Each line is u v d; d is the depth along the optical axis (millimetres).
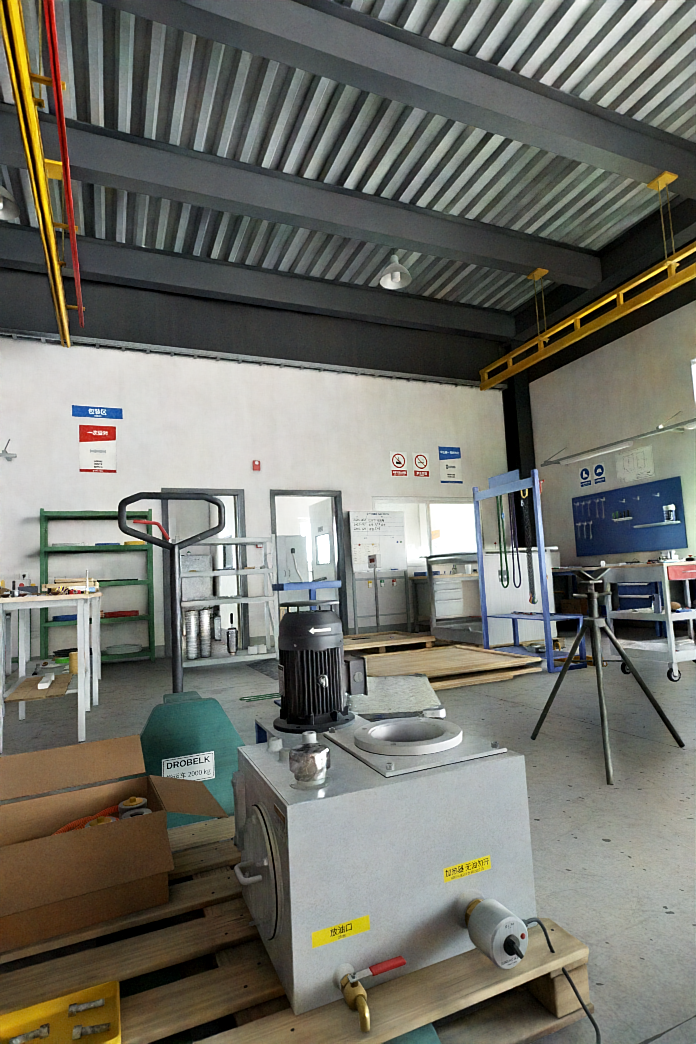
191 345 7685
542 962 1052
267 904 1039
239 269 7753
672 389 7141
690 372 6918
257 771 1180
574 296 8410
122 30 4402
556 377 8981
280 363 8039
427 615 8297
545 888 1509
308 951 973
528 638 5907
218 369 7801
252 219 6875
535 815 1962
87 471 7001
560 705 3525
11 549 6591
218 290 7602
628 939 1286
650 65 5036
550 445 9121
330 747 1321
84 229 6895
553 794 2137
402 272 7294
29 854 1181
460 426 9334
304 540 11335
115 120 5299
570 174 6278
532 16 4470
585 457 7837
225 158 5762
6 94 4907
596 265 7922
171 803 1406
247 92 5101
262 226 6901
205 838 1648
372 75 4404
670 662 4047
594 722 3098
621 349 7841
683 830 1794
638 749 2605
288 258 7609
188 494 2276
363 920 1017
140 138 5443
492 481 5359
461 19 4519
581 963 1083
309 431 8247
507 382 9810
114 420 7191
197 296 7789
